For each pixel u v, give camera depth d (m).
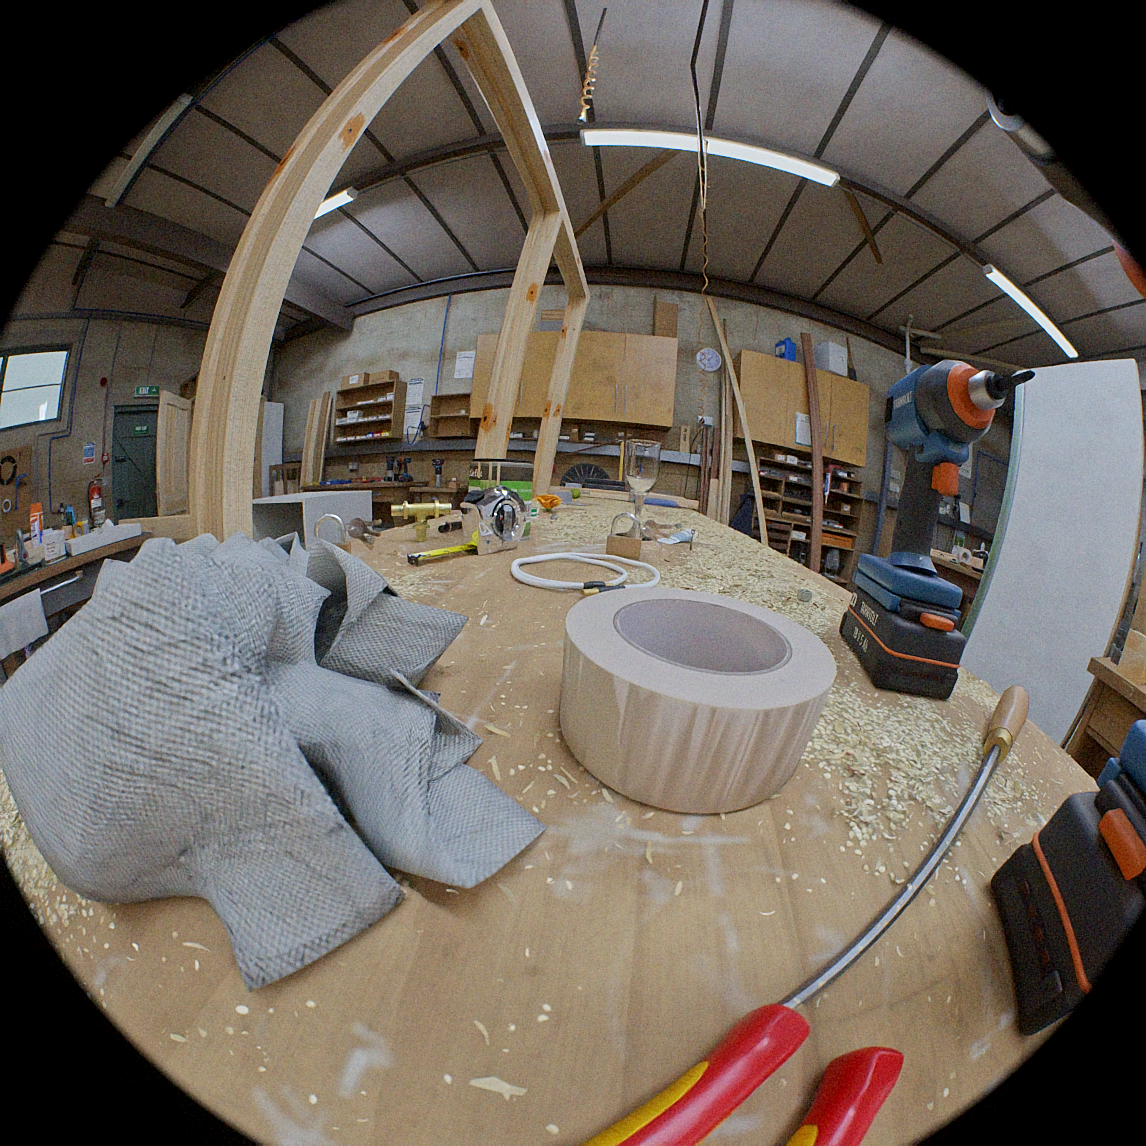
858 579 0.269
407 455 3.516
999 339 1.393
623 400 2.851
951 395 0.129
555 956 0.062
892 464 2.890
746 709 0.097
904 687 0.186
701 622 0.192
